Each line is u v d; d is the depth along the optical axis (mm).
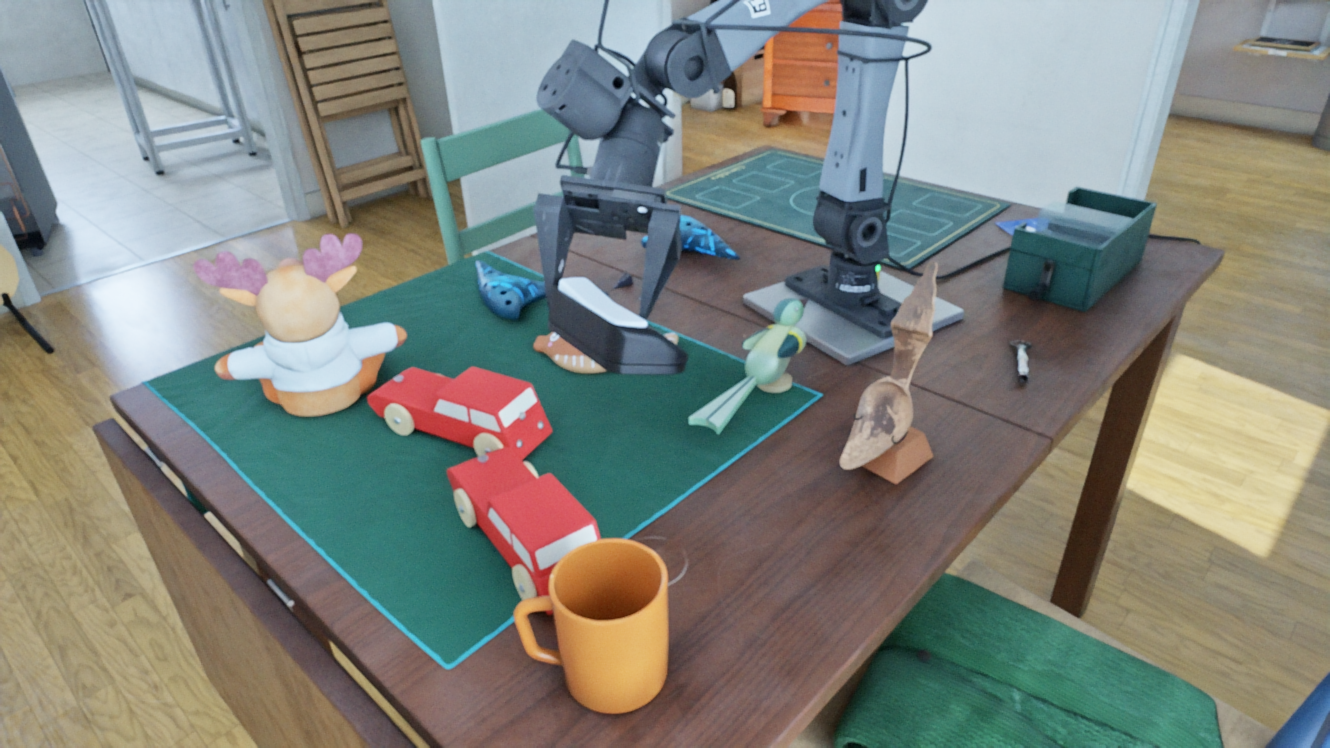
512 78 2868
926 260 1251
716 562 736
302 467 865
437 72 3723
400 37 3545
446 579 726
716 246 1242
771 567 729
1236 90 4258
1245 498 1896
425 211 3559
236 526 793
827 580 714
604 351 736
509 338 1083
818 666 640
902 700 880
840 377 984
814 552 743
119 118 4997
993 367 994
